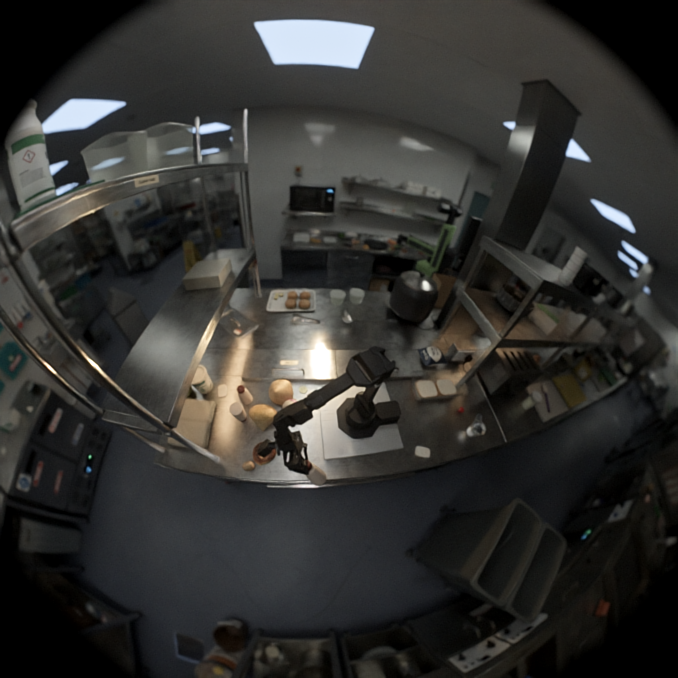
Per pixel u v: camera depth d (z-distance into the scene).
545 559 0.438
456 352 1.117
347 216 2.439
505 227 0.815
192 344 0.606
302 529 1.126
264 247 2.711
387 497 1.355
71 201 0.100
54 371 0.204
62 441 0.597
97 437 0.988
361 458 0.783
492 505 1.265
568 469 1.401
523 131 0.460
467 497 1.341
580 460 1.453
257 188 2.072
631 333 0.974
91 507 0.651
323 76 0.748
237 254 1.123
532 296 0.610
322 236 2.582
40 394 0.495
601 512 0.636
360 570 0.941
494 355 1.046
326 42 0.370
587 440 1.646
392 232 2.732
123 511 0.793
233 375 0.980
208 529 0.972
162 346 0.578
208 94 0.752
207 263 0.890
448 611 0.567
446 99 0.799
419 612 0.675
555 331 0.940
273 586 0.783
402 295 1.318
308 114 1.469
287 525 1.130
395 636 0.487
